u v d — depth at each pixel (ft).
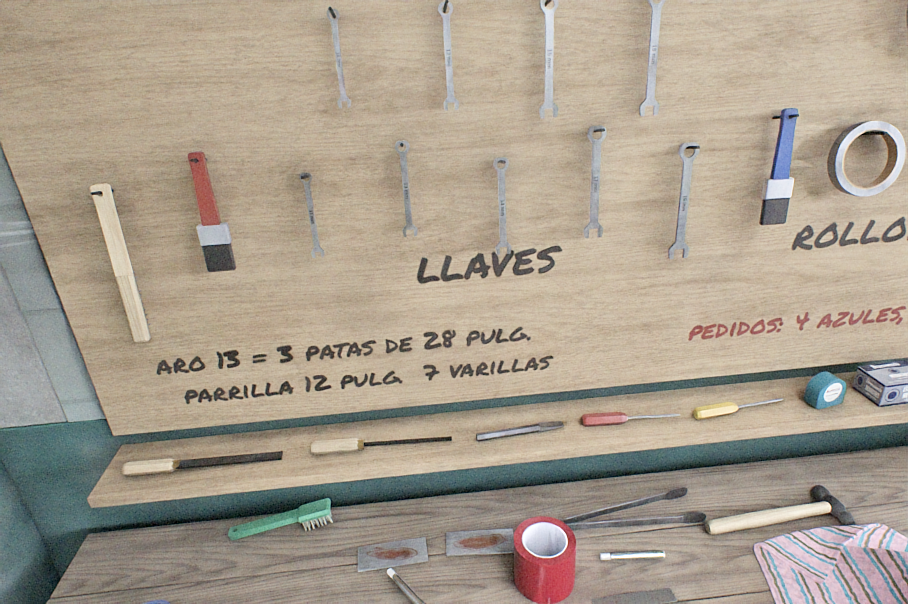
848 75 3.367
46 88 3.031
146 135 3.171
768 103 3.395
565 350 3.994
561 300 3.826
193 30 2.977
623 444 3.800
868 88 3.409
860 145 3.553
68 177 3.228
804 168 3.585
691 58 3.250
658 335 4.008
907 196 3.727
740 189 3.606
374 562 3.863
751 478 4.371
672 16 3.149
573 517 4.047
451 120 3.279
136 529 4.260
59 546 4.418
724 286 3.890
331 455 3.841
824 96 3.406
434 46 3.108
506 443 3.851
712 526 3.890
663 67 3.257
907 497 4.122
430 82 3.183
